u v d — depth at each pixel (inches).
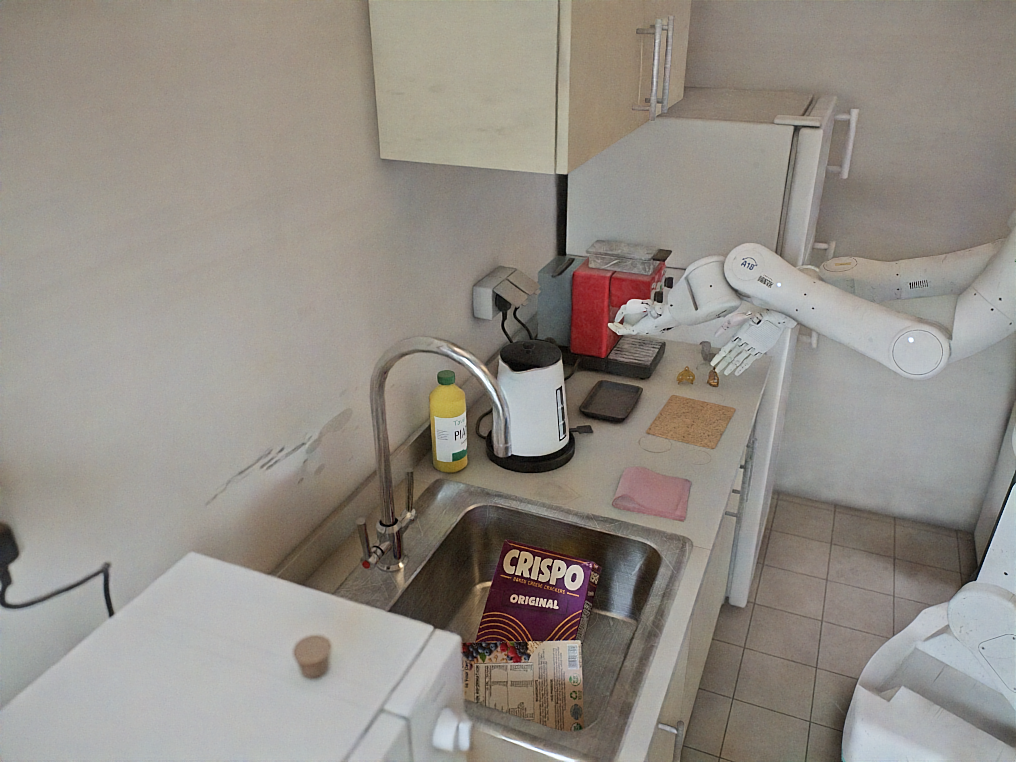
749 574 95.33
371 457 58.22
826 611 99.46
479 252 69.33
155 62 34.94
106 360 35.27
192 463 41.32
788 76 97.71
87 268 33.58
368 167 51.46
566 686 48.13
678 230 81.14
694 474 62.54
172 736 28.99
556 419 62.23
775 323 69.91
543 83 46.43
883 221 100.45
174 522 40.86
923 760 64.60
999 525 61.82
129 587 38.80
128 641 33.04
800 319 54.38
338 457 54.11
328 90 46.34
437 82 48.86
